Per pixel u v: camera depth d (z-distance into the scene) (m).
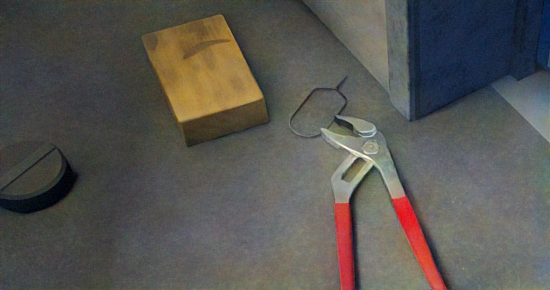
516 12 0.917
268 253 0.838
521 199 0.890
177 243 0.840
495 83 0.979
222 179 0.885
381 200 0.880
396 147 0.920
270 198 0.875
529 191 0.896
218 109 0.886
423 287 0.826
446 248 0.852
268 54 0.987
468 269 0.840
